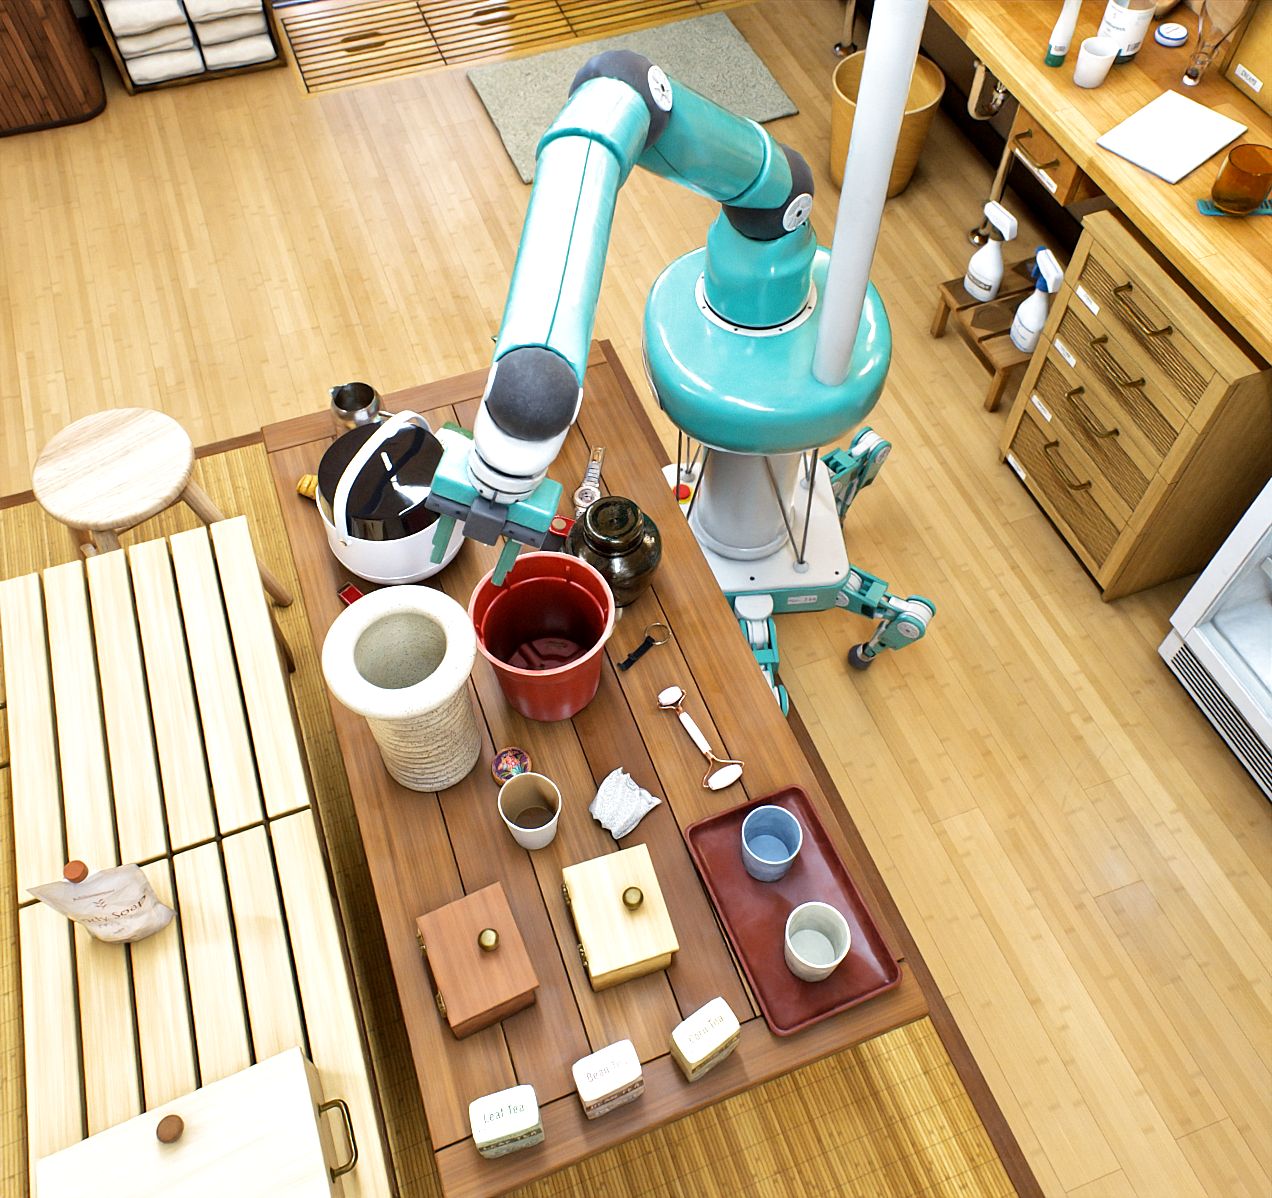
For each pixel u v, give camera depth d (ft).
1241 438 6.554
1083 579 7.881
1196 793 7.009
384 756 4.403
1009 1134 5.982
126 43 10.700
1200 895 6.665
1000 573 7.913
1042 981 6.397
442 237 9.929
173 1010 5.001
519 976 3.915
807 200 4.973
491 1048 3.971
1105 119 6.702
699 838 4.359
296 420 5.592
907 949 6.489
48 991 5.057
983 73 8.448
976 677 7.457
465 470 3.430
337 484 4.669
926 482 8.368
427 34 11.642
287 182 10.347
